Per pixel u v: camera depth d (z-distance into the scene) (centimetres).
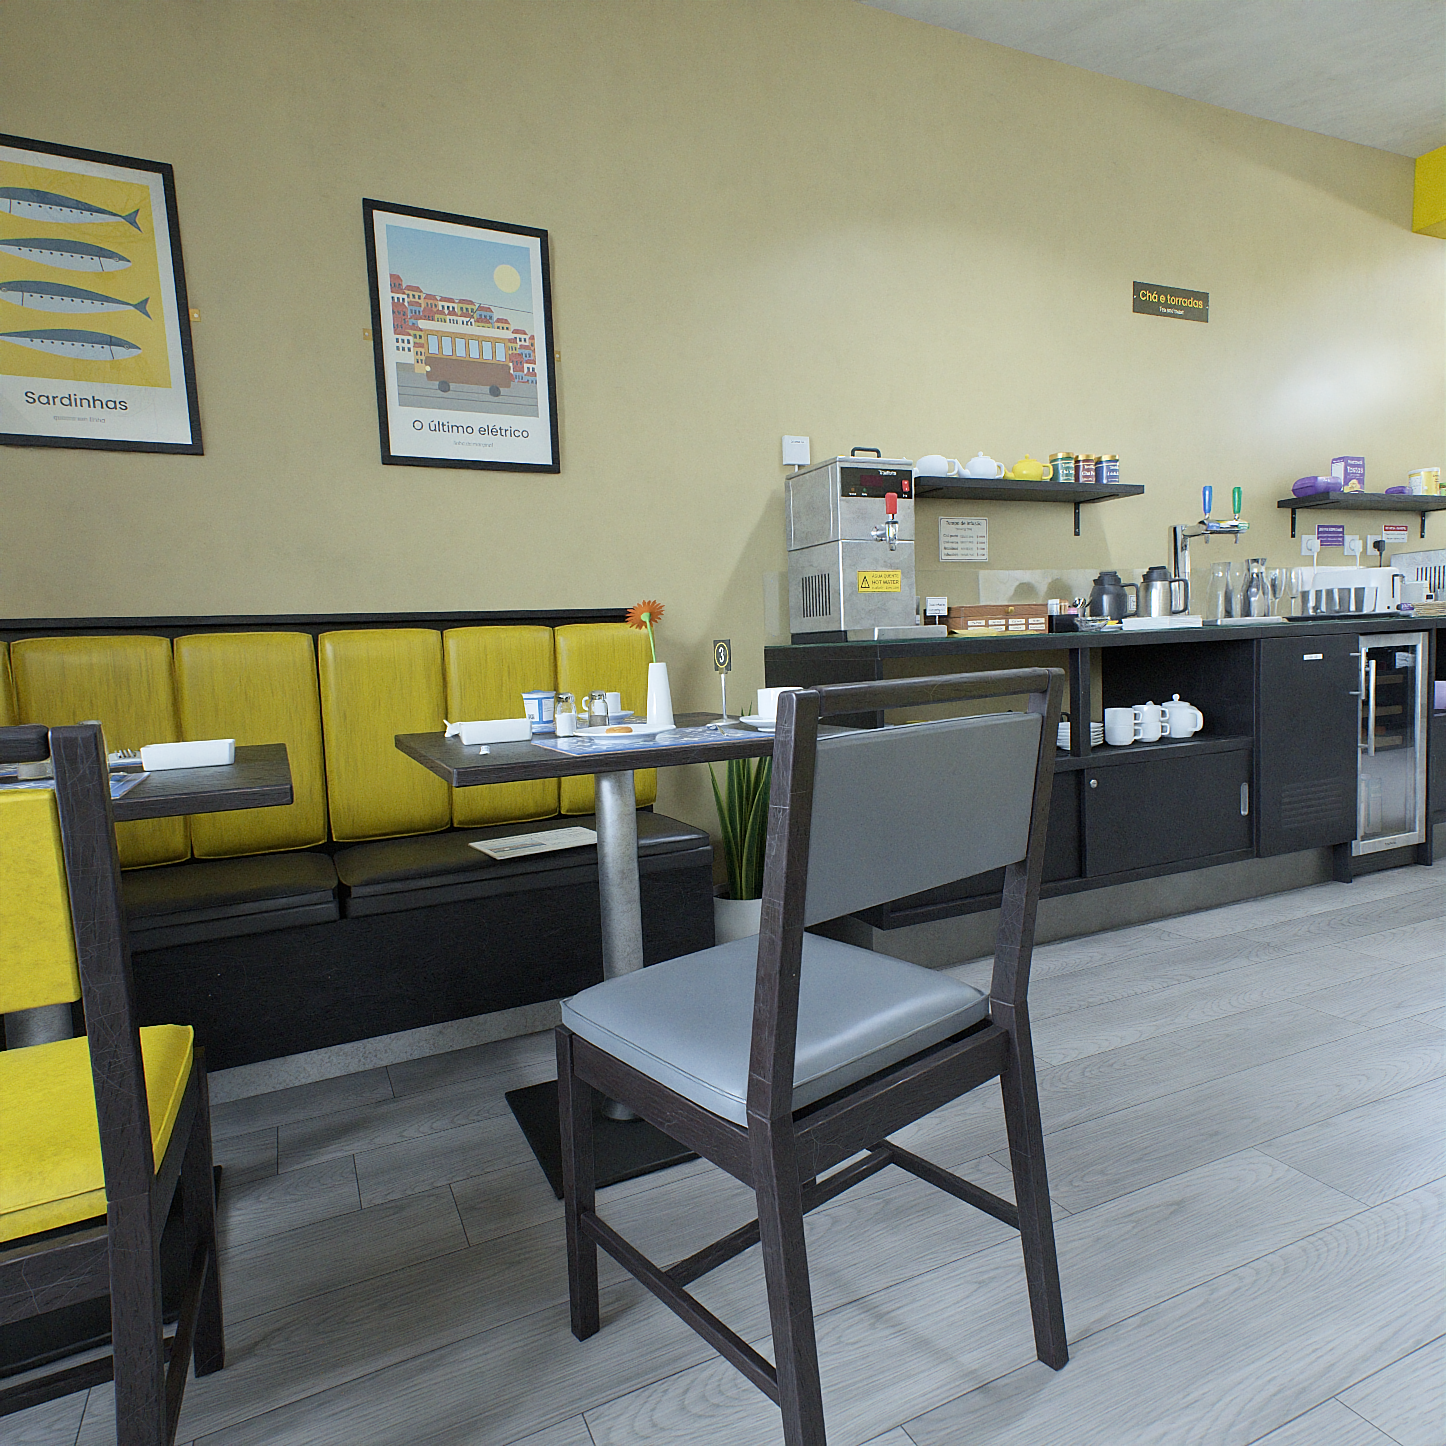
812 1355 91.1
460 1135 177.3
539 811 249.3
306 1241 148.0
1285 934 272.9
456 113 243.0
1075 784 270.8
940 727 96.9
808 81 285.6
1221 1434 107.0
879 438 303.6
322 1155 173.0
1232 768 295.8
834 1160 96.7
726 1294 131.2
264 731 217.5
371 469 238.4
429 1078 201.8
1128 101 340.8
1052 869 268.7
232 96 221.9
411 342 239.8
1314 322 391.0
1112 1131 169.5
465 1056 211.9
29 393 207.3
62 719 200.5
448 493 246.7
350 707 224.4
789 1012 88.6
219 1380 121.1
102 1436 113.9
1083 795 270.4
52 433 209.4
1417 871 335.9
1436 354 426.8
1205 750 289.5
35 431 208.1
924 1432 108.0
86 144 210.7
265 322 226.7
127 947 80.2
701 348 275.3
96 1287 82.8
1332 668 310.5
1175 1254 136.5
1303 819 308.4
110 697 203.7
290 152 227.4
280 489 229.8
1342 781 315.9
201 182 220.0
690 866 229.1
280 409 229.0
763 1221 91.4
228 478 225.0
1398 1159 159.0
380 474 239.3
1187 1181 153.9
